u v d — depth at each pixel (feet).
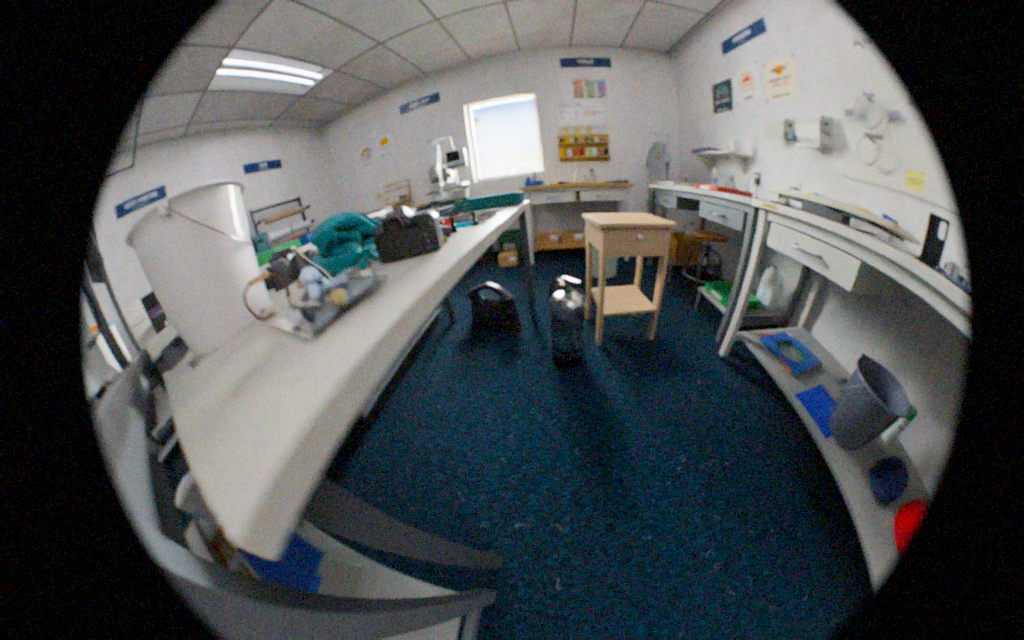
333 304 0.664
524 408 3.464
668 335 4.487
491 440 3.028
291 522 0.203
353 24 2.109
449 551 0.850
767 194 3.507
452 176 7.519
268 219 5.365
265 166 4.984
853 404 0.971
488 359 4.540
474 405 3.595
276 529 0.168
